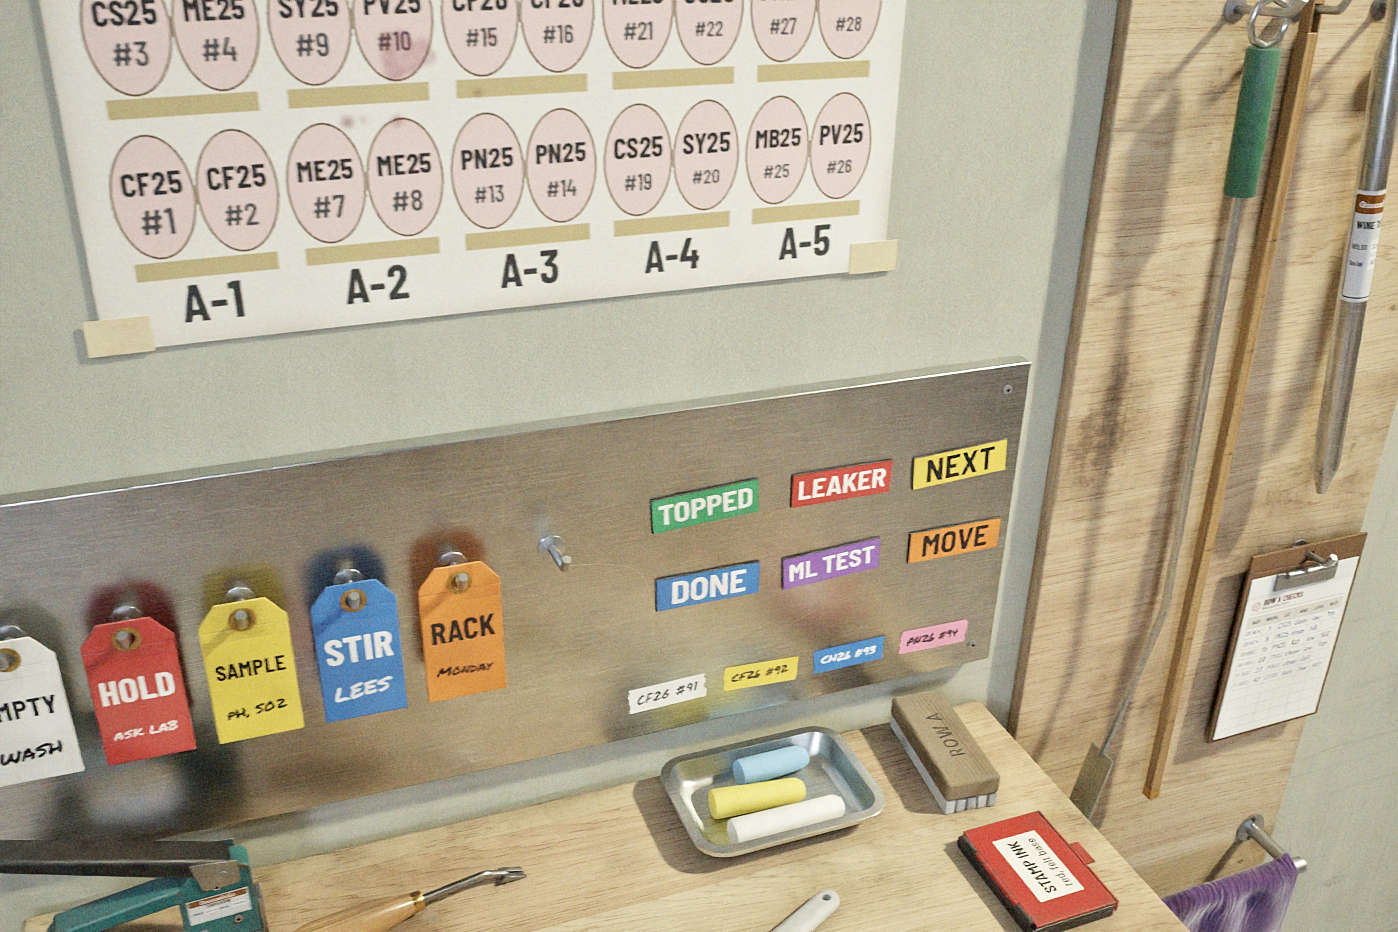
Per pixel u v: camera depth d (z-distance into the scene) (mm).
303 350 877
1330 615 1352
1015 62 976
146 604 895
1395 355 1242
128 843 885
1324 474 1207
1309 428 1242
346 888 1010
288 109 804
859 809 1096
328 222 843
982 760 1112
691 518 1025
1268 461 1240
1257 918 1437
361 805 1056
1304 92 1035
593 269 923
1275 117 1064
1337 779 1558
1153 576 1252
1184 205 1069
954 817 1097
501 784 1099
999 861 1030
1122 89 999
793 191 953
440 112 838
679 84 887
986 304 1063
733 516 1038
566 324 938
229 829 1021
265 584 921
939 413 1071
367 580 921
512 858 1044
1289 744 1458
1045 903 990
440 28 815
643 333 963
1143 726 1347
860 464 1062
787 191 951
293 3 778
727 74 896
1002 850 1040
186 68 773
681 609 1063
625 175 902
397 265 871
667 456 995
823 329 1017
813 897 999
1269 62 975
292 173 821
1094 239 1053
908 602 1150
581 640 1041
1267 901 1423
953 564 1150
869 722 1224
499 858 1044
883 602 1140
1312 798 1556
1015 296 1070
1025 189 1028
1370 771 1578
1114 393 1131
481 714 1037
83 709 912
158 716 906
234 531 895
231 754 971
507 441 941
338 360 888
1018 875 1016
